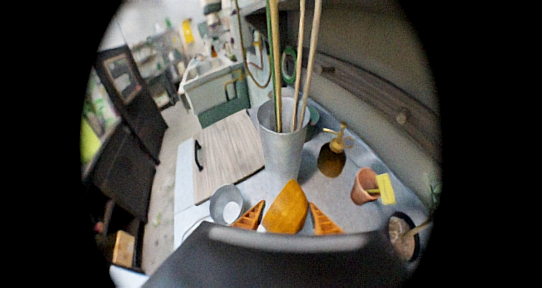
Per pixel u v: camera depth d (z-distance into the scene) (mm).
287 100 244
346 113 360
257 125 522
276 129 273
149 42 2293
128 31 1862
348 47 273
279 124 175
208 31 2872
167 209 1228
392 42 167
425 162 163
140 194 1136
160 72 2460
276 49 108
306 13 348
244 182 364
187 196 352
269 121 269
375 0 84
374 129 281
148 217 1166
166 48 2609
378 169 271
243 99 1356
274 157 221
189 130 2158
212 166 393
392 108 194
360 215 255
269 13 154
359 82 252
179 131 2199
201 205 330
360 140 312
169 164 1680
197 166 400
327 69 298
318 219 93
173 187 1414
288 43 500
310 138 424
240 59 1157
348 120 360
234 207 317
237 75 1179
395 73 186
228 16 1111
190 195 353
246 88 1302
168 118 2660
